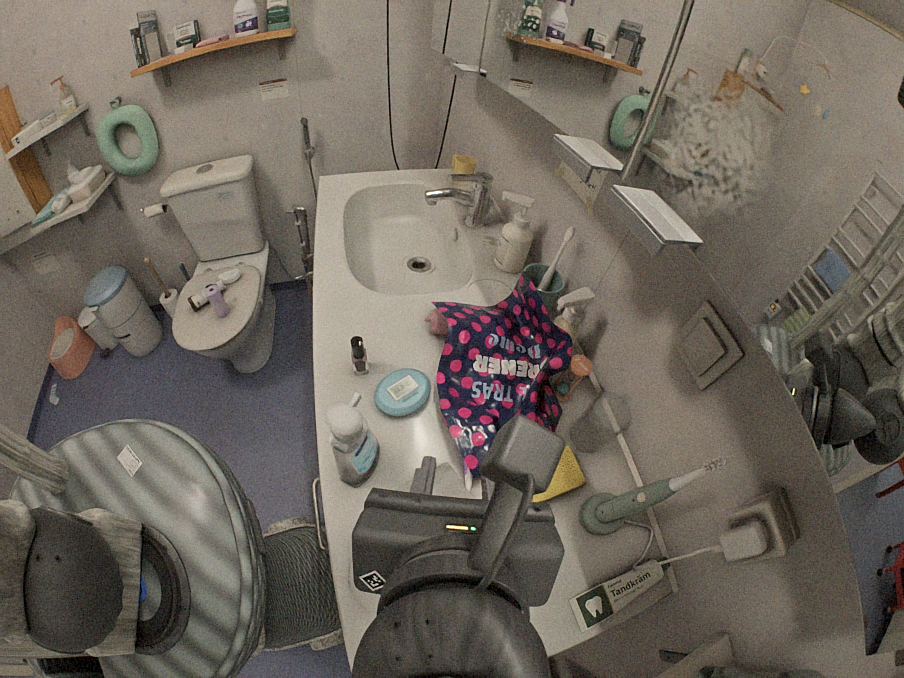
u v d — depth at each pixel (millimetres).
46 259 1060
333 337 594
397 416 520
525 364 555
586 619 356
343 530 415
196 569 236
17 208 674
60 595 97
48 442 1080
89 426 1192
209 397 1390
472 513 180
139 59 585
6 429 170
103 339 1381
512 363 551
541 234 700
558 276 598
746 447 287
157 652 175
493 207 889
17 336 1011
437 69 1044
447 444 501
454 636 94
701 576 332
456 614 100
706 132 151
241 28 671
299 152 1208
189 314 1101
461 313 561
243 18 645
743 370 291
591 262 552
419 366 575
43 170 742
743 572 264
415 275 886
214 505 277
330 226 781
